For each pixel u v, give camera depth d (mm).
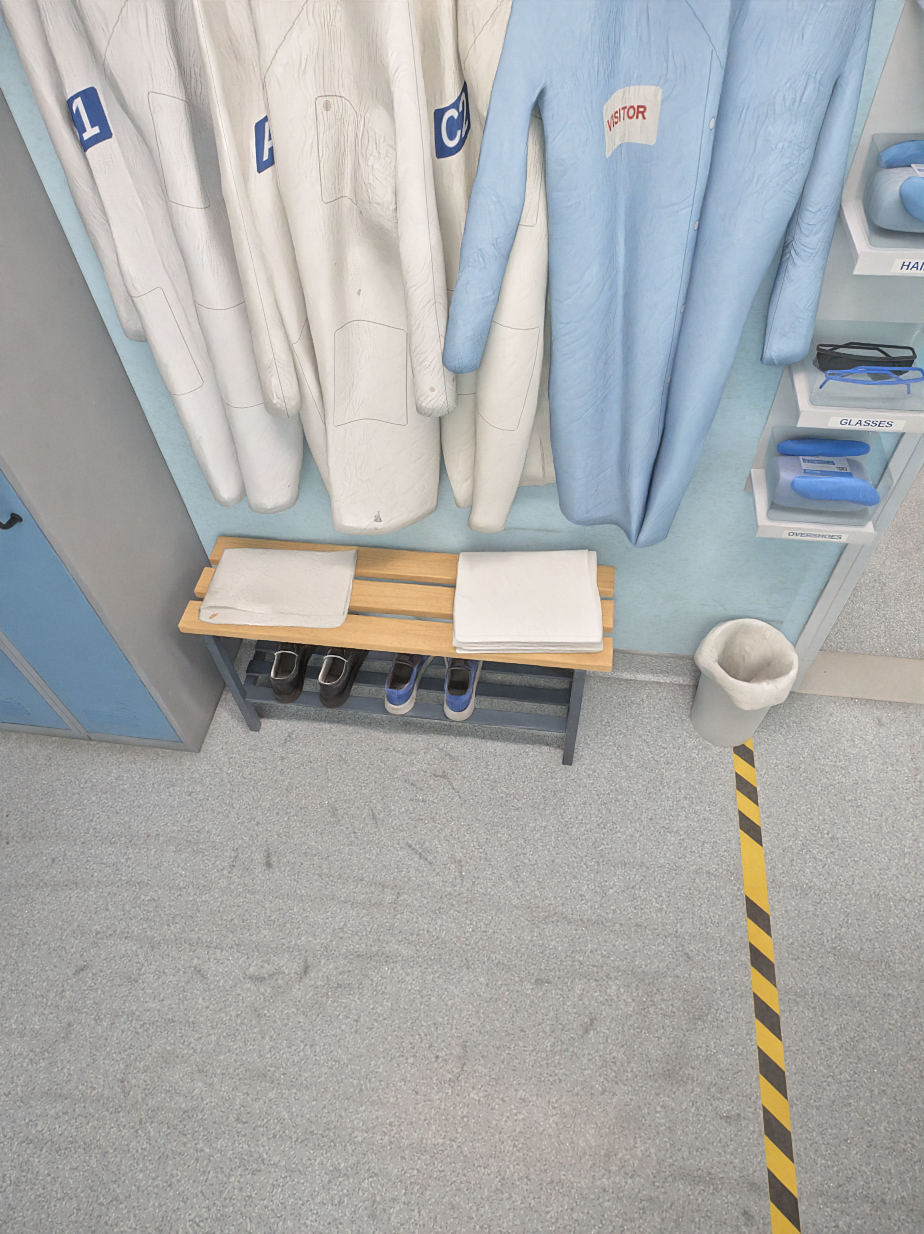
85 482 1430
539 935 1693
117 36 988
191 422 1426
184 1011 1631
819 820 1823
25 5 1021
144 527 1646
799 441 1397
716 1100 1492
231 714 2076
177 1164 1468
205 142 1149
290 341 1275
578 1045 1560
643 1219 1387
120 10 971
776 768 1909
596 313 1174
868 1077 1504
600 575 1735
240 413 1369
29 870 1835
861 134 1039
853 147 1054
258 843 1851
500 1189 1422
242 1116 1511
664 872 1765
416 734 2013
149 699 1790
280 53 962
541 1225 1388
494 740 1992
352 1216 1408
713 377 1185
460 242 1177
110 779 1973
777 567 1703
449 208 1138
